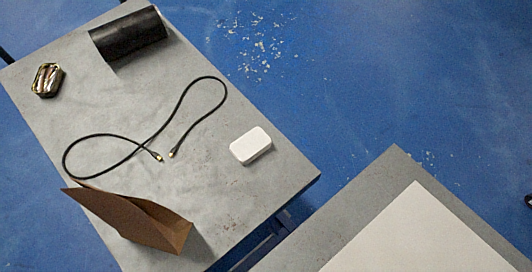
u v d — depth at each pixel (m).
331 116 1.887
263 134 0.910
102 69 1.051
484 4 2.223
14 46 2.144
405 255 0.801
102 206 0.649
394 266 0.791
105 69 1.051
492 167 1.742
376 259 0.798
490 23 2.153
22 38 2.171
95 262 1.579
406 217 0.839
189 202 0.866
